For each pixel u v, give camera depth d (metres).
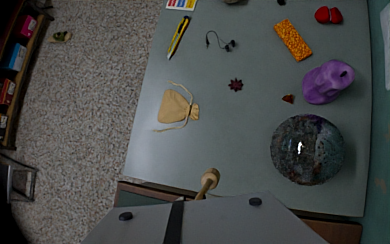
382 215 0.363
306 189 0.450
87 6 1.621
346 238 0.417
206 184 0.203
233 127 0.496
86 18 1.595
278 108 0.491
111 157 1.339
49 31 1.634
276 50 0.519
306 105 0.484
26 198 1.346
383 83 0.432
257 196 0.100
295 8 0.535
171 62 0.549
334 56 0.498
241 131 0.492
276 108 0.492
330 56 0.499
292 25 0.511
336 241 0.419
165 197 0.485
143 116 0.530
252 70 0.517
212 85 0.523
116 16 1.553
